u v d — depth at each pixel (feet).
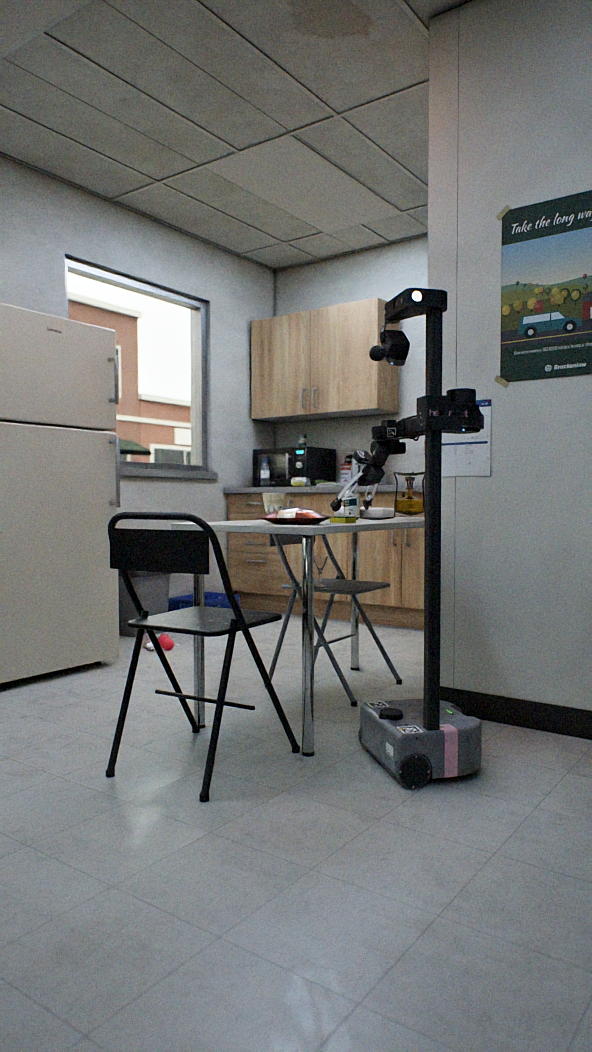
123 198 14.211
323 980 4.021
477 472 8.701
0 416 9.902
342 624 15.478
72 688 10.253
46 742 7.972
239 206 14.605
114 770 7.000
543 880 5.073
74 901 4.815
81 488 11.023
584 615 8.037
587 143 7.849
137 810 6.224
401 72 10.027
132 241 14.789
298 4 8.648
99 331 11.231
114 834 5.778
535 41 8.137
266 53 9.599
